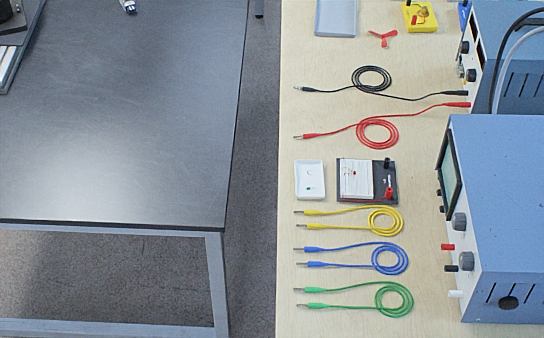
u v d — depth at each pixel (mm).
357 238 1170
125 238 2262
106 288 2142
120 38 1797
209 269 1551
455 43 1499
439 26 1537
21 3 1791
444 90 1404
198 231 1445
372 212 1201
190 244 2248
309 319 1072
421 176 1258
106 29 1821
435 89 1406
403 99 1385
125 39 1795
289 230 1180
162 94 1663
